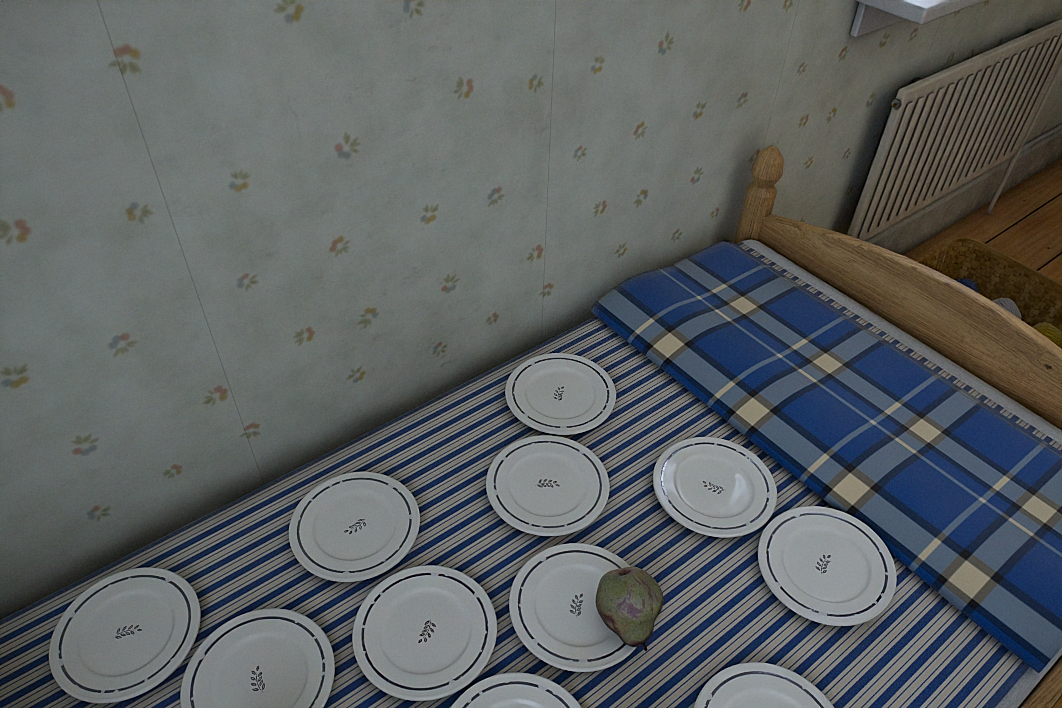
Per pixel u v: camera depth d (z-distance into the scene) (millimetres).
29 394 862
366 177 974
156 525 1091
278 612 907
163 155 803
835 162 1705
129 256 843
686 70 1228
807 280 1396
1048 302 1939
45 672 865
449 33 928
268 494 1044
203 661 864
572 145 1168
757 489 1047
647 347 1235
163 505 1078
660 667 883
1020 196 2474
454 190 1076
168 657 866
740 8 1222
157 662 862
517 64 1017
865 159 1785
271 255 954
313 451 1204
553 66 1057
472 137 1042
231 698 841
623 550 992
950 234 2314
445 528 1011
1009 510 1016
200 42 762
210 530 1003
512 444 1093
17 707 836
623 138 1229
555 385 1185
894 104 1610
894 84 1668
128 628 895
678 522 1009
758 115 1421
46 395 875
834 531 997
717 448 1096
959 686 869
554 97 1090
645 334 1247
